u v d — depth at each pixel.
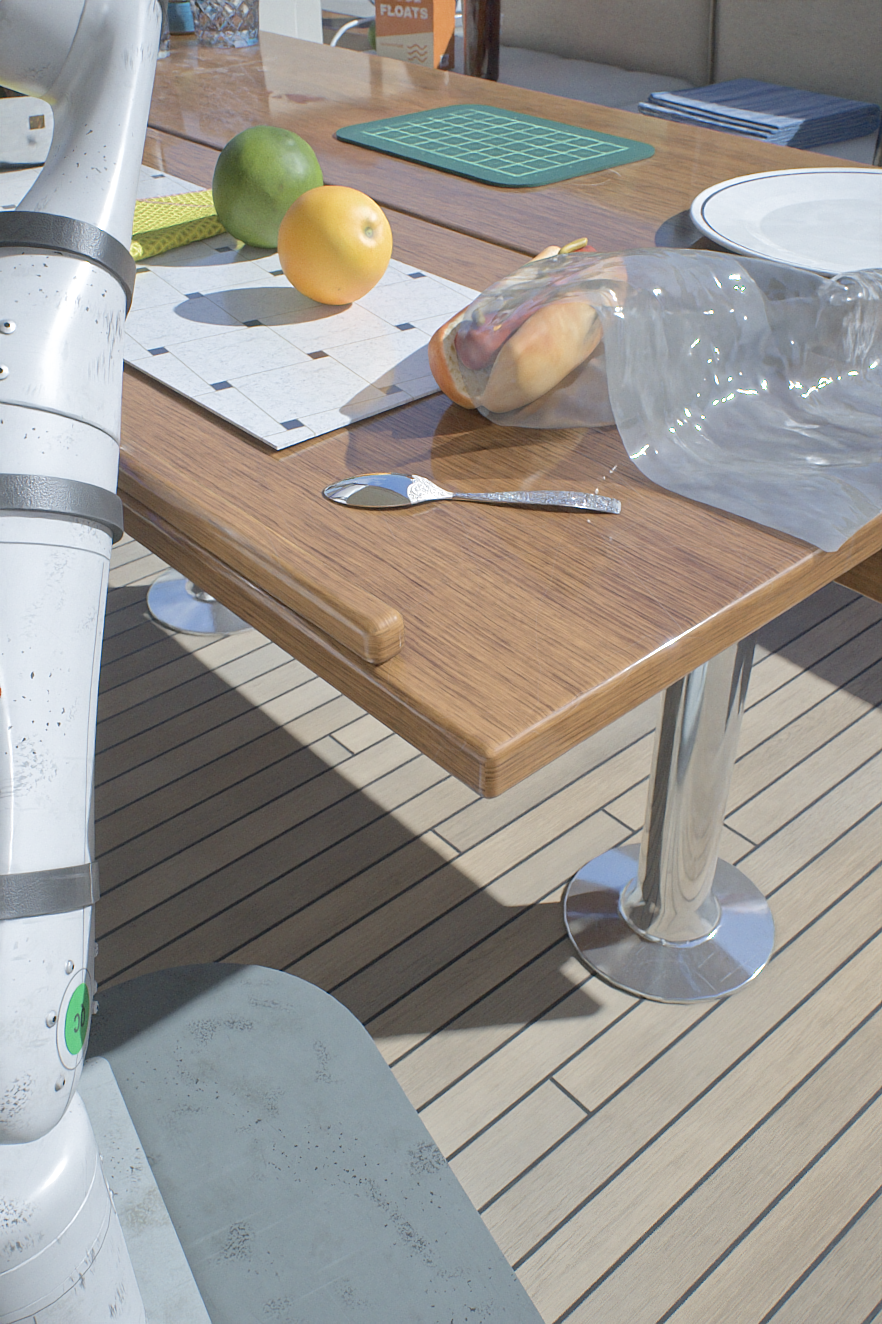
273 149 0.760
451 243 0.818
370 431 0.595
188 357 0.661
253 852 1.361
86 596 0.468
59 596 0.455
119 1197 0.706
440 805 1.423
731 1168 1.053
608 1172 1.050
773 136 1.968
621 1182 1.043
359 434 0.592
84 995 0.467
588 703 0.430
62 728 0.455
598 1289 0.970
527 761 0.419
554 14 2.658
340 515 0.530
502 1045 1.155
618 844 1.371
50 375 0.455
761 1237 1.004
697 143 1.034
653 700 1.584
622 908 1.269
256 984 0.842
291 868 1.341
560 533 0.515
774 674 1.629
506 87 1.218
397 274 0.770
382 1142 0.745
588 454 0.572
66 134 0.498
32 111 0.932
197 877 1.331
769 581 0.485
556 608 0.470
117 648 1.679
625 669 0.440
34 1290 0.514
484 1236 0.697
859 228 0.813
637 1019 1.179
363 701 0.452
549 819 1.404
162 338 0.684
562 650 0.448
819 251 0.775
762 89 2.187
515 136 1.042
